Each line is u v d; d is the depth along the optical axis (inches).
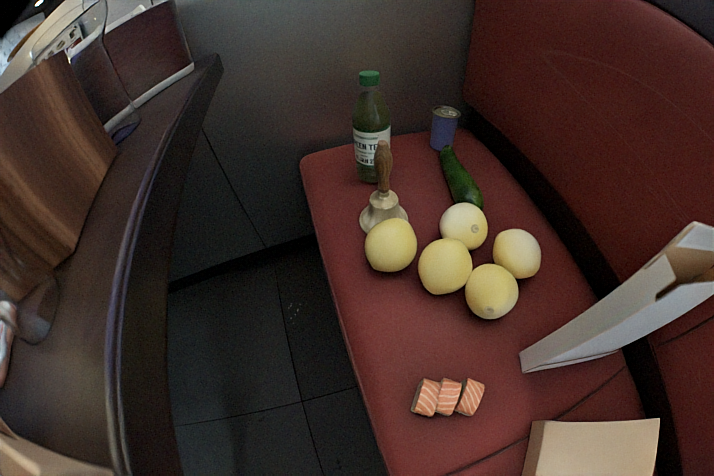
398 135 23.54
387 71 18.69
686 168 5.60
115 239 4.33
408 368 13.82
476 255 16.81
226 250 31.62
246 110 18.06
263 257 38.24
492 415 12.45
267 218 29.71
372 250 14.52
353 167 20.98
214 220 26.89
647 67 4.90
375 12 13.57
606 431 8.31
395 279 16.20
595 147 10.63
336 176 20.57
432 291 14.57
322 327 33.98
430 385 11.88
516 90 14.33
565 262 16.52
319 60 16.34
